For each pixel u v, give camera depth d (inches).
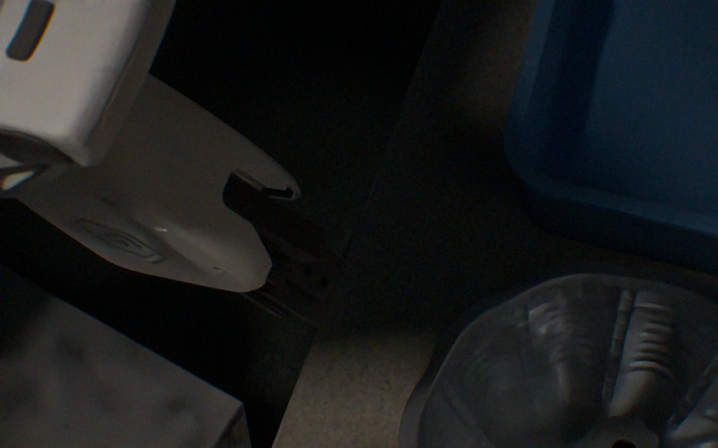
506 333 33.74
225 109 80.96
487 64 41.13
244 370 73.00
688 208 38.60
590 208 35.72
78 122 16.27
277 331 74.10
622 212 34.68
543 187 34.96
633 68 40.90
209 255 20.15
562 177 39.07
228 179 20.45
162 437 42.08
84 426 42.24
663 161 39.34
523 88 36.42
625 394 35.31
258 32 83.67
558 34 39.58
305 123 80.52
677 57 41.10
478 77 40.90
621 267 33.38
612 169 39.20
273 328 74.18
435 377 31.97
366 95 81.49
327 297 23.73
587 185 38.94
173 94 19.45
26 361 43.27
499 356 34.17
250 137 80.04
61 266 75.92
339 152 79.57
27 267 75.88
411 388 36.12
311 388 36.11
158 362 43.27
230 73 82.20
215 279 21.15
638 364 35.05
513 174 39.29
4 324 43.88
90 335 43.71
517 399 35.01
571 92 40.47
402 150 39.66
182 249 20.22
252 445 70.99
